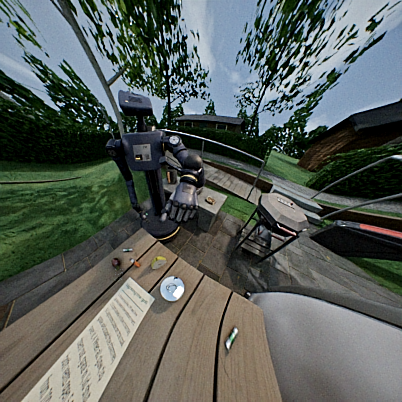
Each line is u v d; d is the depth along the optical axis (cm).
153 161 64.1
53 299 28.1
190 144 474.8
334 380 28.9
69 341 23.6
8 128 261.0
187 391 20.3
